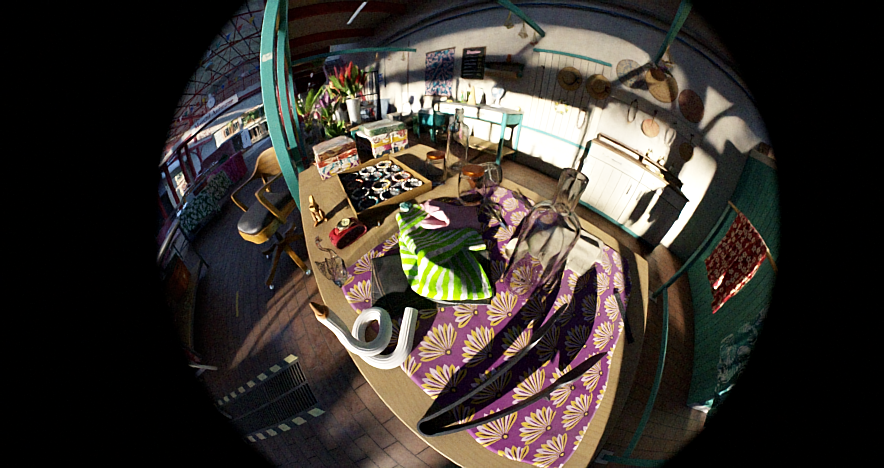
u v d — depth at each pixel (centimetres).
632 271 35.5
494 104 245.1
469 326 26.6
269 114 38.0
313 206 35.6
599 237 45.3
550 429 12.2
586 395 15.6
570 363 20.8
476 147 274.3
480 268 33.4
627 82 113.9
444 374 20.1
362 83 146.3
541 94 204.3
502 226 45.3
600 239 44.7
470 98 232.7
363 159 74.9
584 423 11.5
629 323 24.6
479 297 28.2
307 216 42.3
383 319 23.6
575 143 208.8
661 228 132.5
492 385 19.1
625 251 41.3
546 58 165.8
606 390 15.2
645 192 136.9
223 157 150.2
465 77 266.8
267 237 68.5
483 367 21.3
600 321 26.2
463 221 41.5
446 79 294.4
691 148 83.8
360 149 84.9
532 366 21.2
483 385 17.1
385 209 46.6
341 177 59.1
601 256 39.3
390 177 59.8
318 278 28.6
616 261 38.2
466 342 24.4
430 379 19.2
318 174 63.5
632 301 28.7
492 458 9.2
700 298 70.8
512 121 232.3
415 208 47.7
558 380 18.1
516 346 24.0
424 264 26.6
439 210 45.5
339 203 48.2
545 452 8.8
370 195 50.7
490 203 52.4
